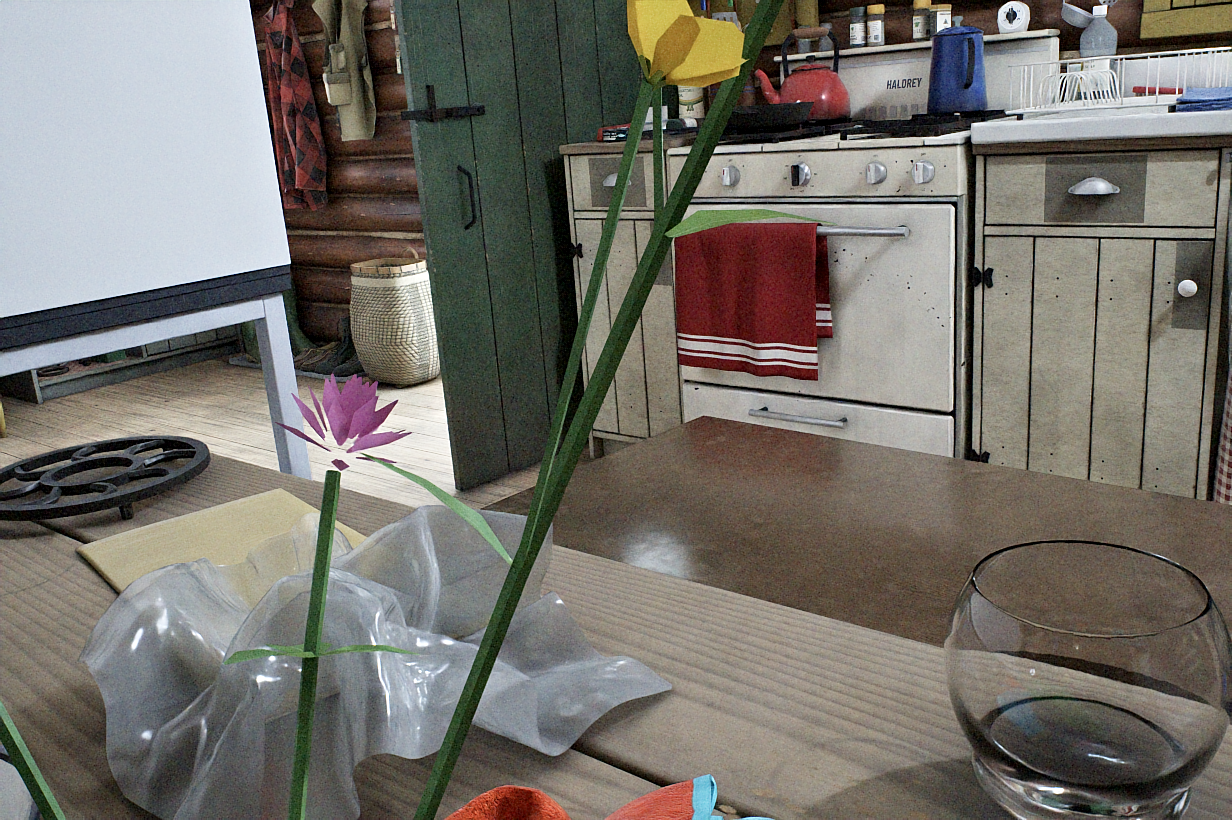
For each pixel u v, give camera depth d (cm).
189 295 131.7
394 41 419.9
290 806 20.2
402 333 411.7
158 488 81.1
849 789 43.0
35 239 117.0
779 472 168.6
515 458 313.3
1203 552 130.2
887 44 296.3
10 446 385.7
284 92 449.7
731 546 142.7
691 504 158.4
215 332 501.8
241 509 78.8
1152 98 233.5
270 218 138.1
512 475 313.0
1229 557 128.3
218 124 131.3
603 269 13.1
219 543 72.7
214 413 408.4
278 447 147.5
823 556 137.4
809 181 249.2
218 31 129.9
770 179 255.6
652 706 50.0
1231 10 240.0
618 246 294.6
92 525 79.4
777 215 14.1
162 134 126.2
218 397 432.4
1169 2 248.6
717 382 279.5
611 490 166.6
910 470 164.9
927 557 134.8
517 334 307.3
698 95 317.2
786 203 258.2
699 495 161.6
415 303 413.3
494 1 285.6
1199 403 211.7
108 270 123.3
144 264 126.4
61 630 62.6
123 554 72.1
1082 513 144.2
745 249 254.7
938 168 229.2
